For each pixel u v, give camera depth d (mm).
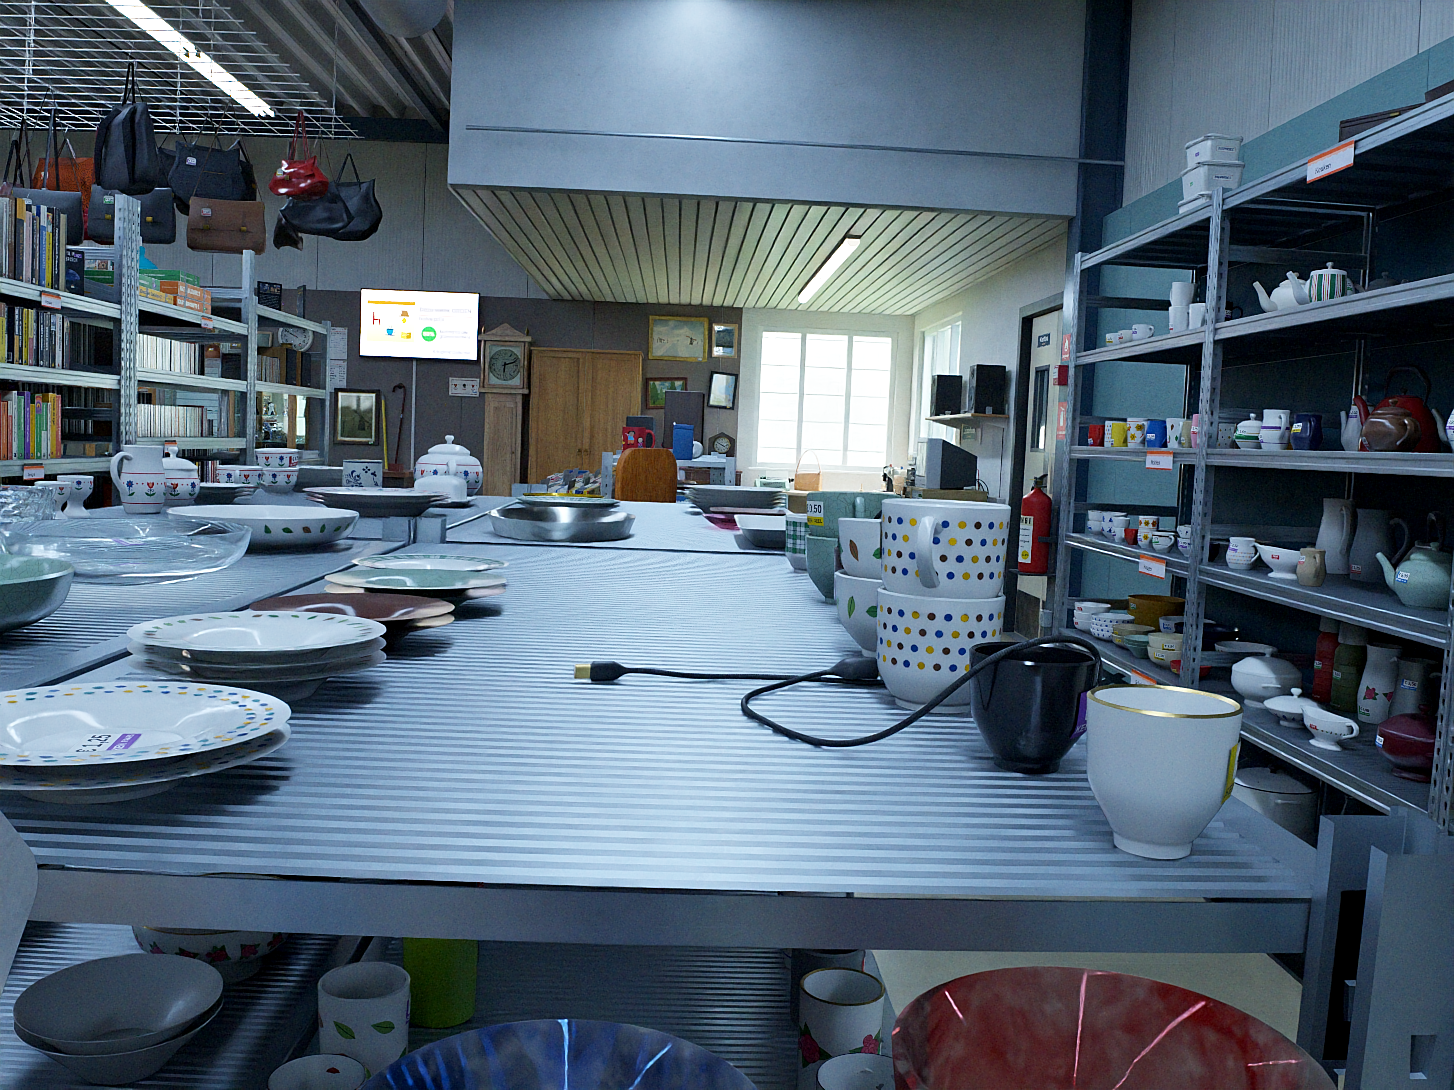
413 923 391
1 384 4314
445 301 11179
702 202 6430
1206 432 3435
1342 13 4095
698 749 575
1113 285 6132
